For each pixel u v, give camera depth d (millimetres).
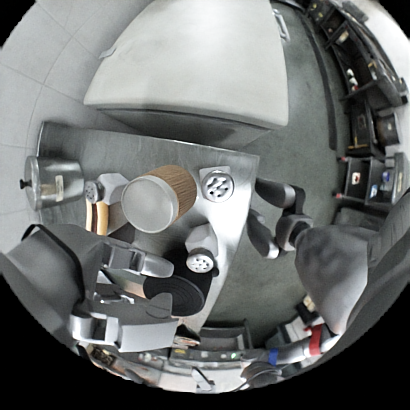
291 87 1108
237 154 247
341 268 94
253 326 978
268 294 1023
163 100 259
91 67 297
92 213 215
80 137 263
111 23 248
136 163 253
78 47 189
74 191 220
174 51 261
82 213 255
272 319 973
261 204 1081
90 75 312
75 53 192
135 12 314
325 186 1060
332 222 1035
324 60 1105
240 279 1053
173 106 273
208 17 265
